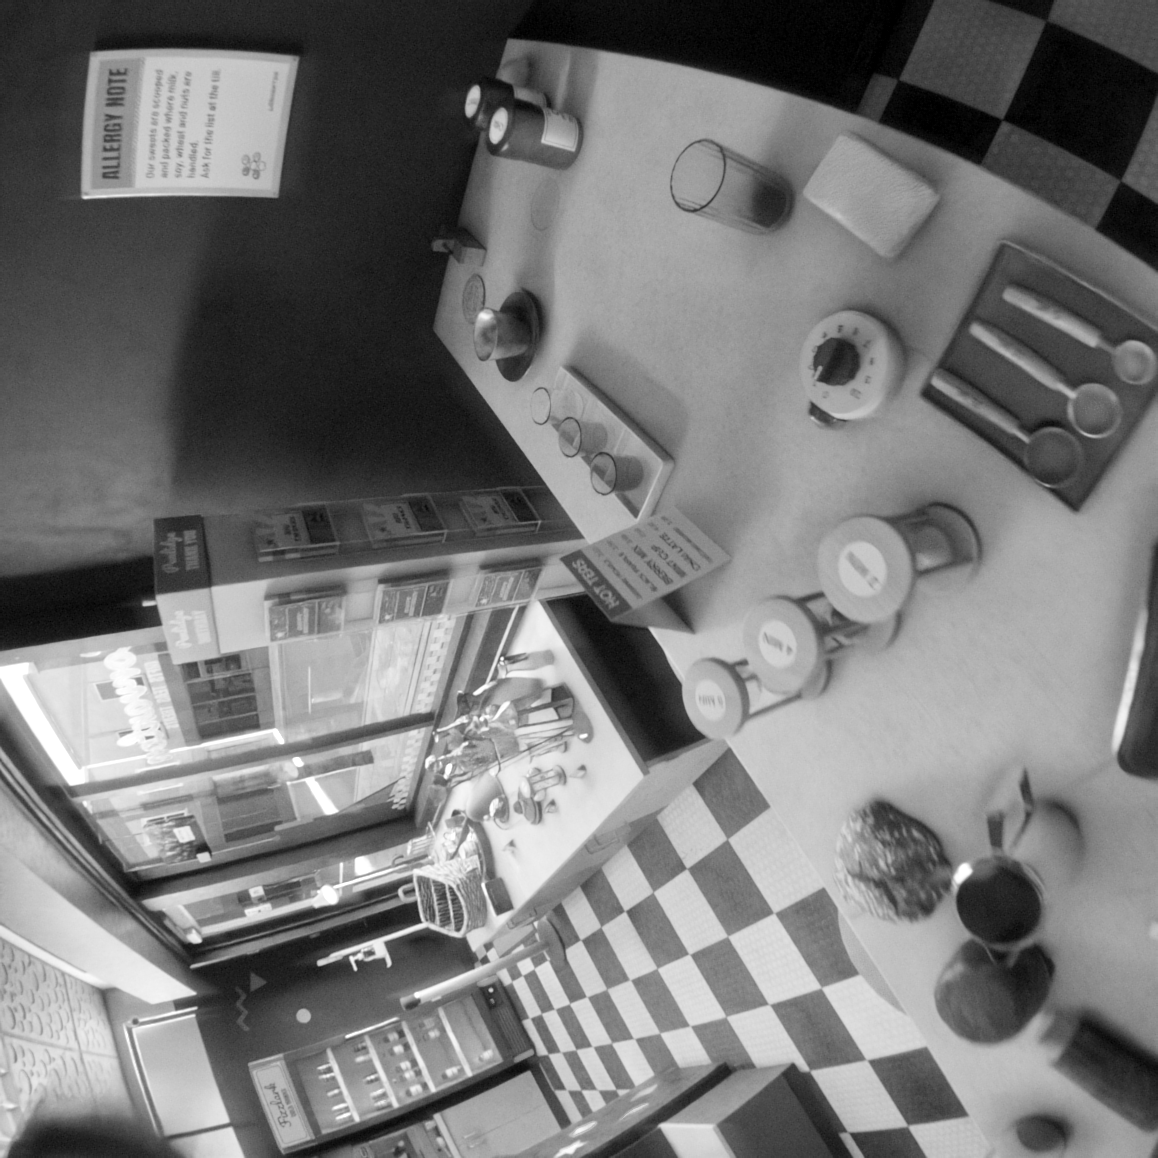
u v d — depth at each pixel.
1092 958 0.303
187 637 1.044
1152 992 0.250
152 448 1.053
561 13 0.781
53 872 1.554
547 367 0.838
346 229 0.940
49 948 1.822
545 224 0.788
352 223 0.936
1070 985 0.315
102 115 0.589
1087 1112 0.266
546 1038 3.562
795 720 0.556
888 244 0.381
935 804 0.432
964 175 0.330
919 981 0.441
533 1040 3.779
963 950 0.376
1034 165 0.832
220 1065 3.396
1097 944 0.301
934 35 0.888
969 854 0.406
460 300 1.048
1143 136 0.602
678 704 1.673
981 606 0.389
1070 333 0.288
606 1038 2.839
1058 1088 0.300
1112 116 0.640
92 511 1.071
